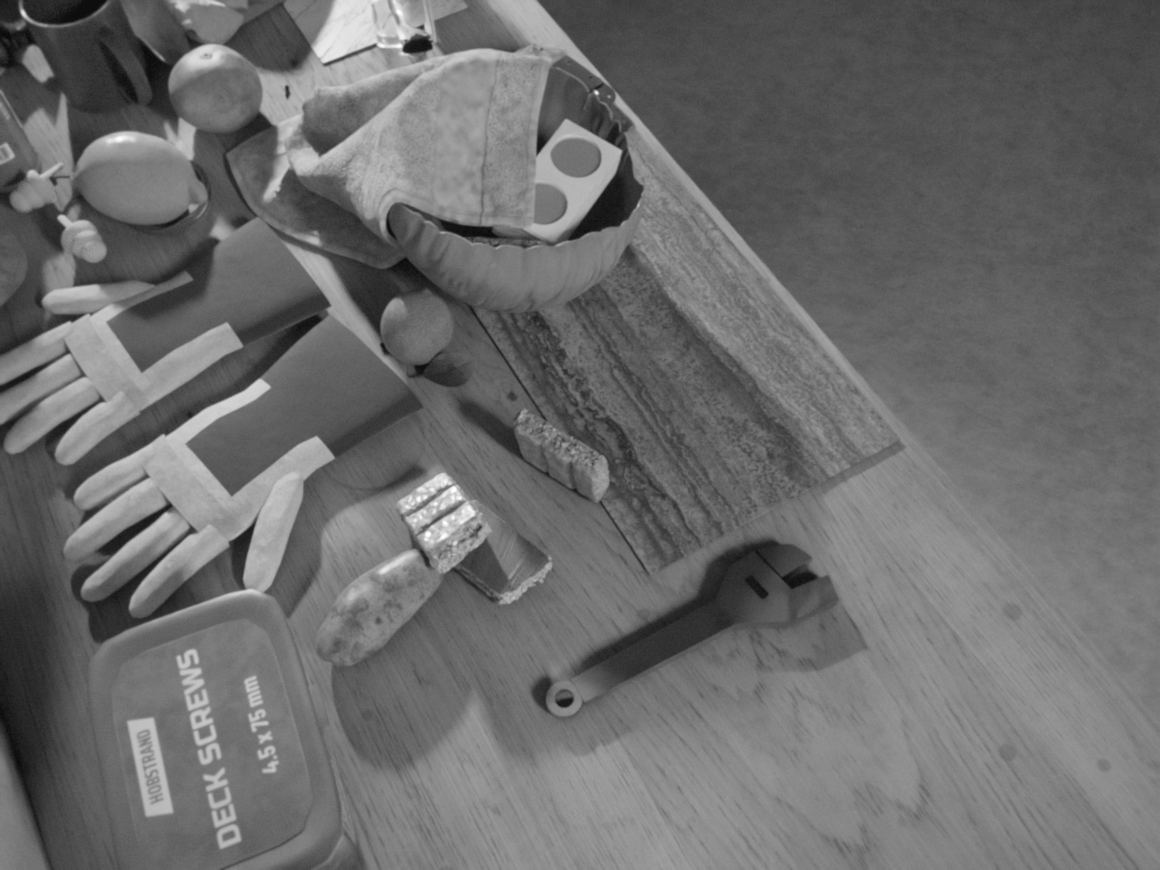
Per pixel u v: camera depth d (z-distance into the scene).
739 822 0.718
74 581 0.819
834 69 2.367
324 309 0.925
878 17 2.446
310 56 1.099
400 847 0.716
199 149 1.039
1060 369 1.966
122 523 0.819
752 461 0.849
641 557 0.812
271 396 0.869
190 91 0.998
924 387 1.956
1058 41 2.390
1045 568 1.776
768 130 2.283
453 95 0.868
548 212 0.872
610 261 0.853
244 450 0.841
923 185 2.194
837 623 0.784
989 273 2.079
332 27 1.116
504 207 0.854
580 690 0.755
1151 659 1.695
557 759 0.742
